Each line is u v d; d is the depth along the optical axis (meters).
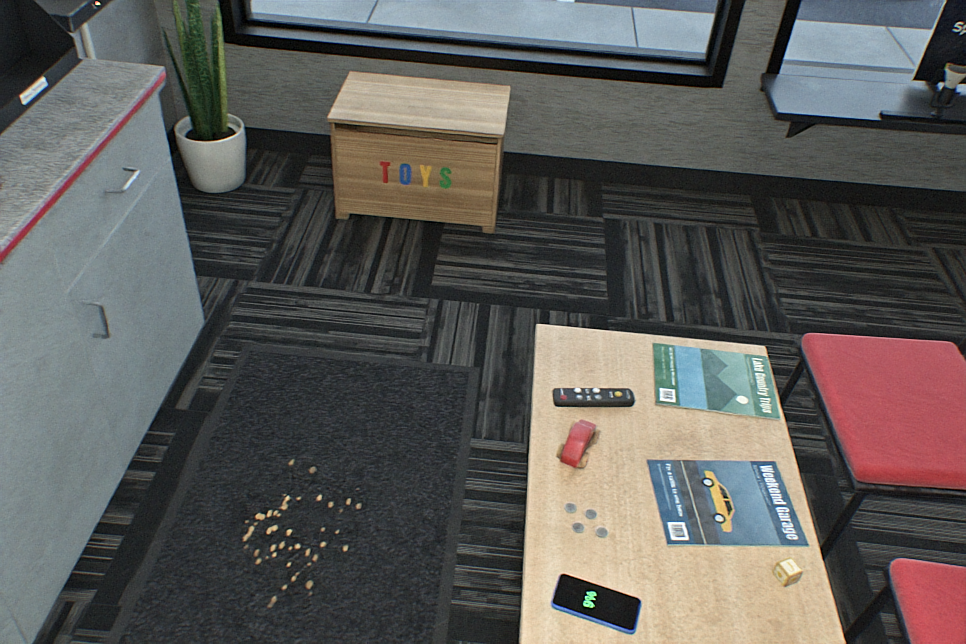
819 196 3.467
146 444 2.296
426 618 1.943
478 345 2.682
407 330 2.718
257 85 3.365
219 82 3.130
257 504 2.159
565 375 1.942
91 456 1.910
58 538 1.804
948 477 1.743
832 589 2.073
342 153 3.005
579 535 1.605
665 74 3.183
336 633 1.903
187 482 2.203
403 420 2.409
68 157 1.685
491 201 3.079
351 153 3.002
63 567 1.839
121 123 1.841
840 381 1.936
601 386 1.921
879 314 2.925
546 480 1.702
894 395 1.911
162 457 2.265
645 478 1.721
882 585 2.091
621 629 1.453
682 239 3.214
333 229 3.132
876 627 2.003
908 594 1.522
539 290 2.920
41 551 1.742
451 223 3.209
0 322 1.521
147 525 2.100
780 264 3.123
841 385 1.926
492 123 2.947
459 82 3.186
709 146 3.368
